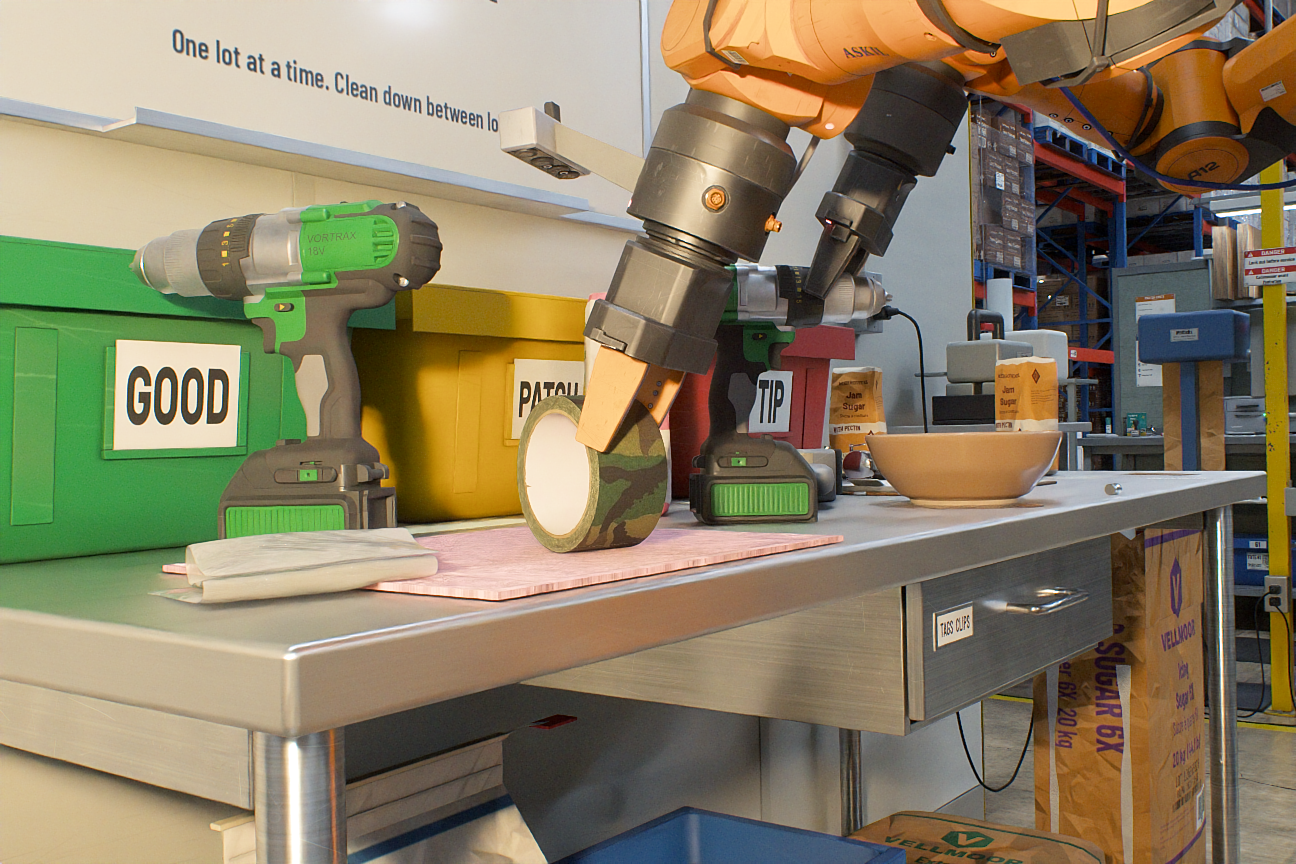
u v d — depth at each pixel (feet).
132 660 1.862
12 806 3.814
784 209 7.464
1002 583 3.869
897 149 3.522
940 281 9.196
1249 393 21.194
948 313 9.299
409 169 4.780
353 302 2.675
